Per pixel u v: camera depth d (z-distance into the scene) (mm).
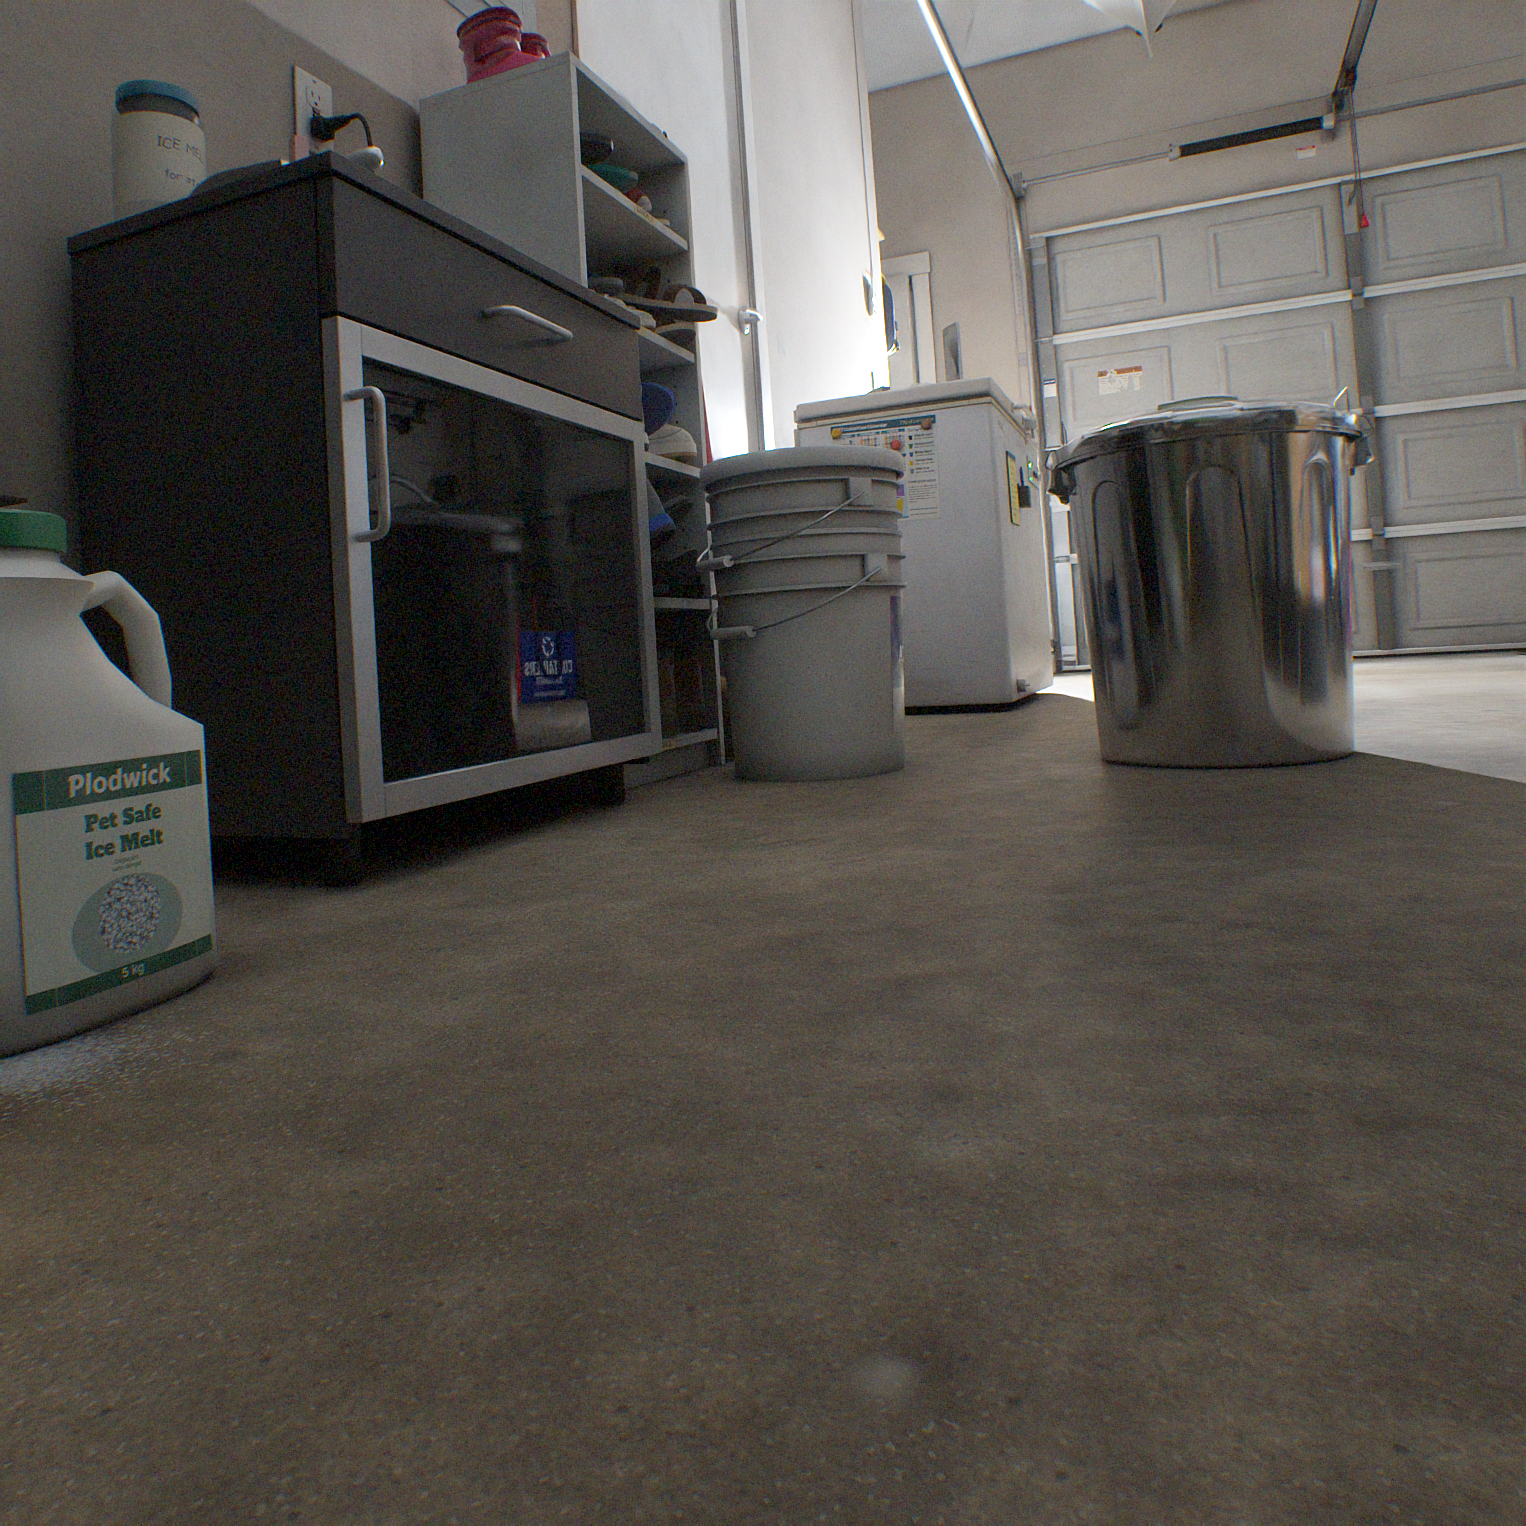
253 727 1001
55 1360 305
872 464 1605
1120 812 1144
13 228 1081
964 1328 299
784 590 1592
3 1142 459
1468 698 2271
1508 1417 249
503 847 1165
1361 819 1011
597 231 1796
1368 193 4692
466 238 1142
